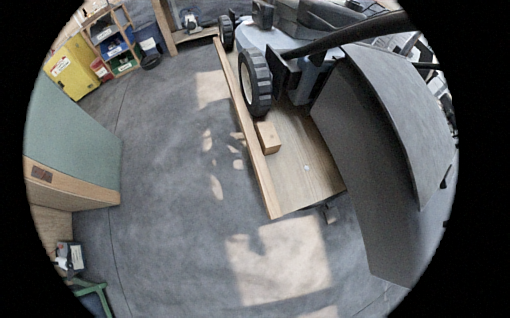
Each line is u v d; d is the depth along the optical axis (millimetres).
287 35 404
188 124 1060
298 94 335
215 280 653
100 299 428
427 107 143
